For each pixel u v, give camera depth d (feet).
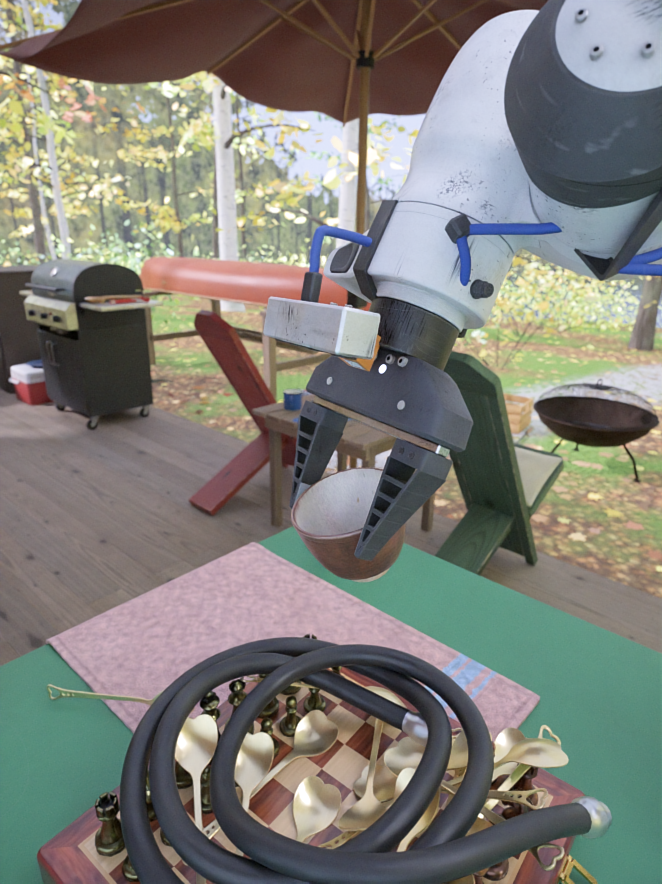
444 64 8.688
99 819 1.325
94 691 1.966
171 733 1.398
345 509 1.416
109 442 12.751
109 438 12.991
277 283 15.675
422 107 9.812
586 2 0.759
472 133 1.099
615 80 0.739
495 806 1.487
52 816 1.552
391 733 1.691
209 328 9.001
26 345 16.225
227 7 7.070
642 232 0.931
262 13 7.359
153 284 19.757
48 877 1.331
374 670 1.678
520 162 1.111
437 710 1.438
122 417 14.436
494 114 1.092
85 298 12.294
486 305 1.173
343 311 0.986
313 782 1.499
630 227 0.958
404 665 1.614
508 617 2.393
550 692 2.005
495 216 1.118
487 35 1.127
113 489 10.479
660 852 1.491
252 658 1.648
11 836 1.499
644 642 6.796
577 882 1.418
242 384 9.820
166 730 1.400
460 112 1.112
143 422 14.097
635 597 7.639
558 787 1.541
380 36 8.314
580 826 1.211
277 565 2.706
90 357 12.968
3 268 16.335
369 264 1.189
